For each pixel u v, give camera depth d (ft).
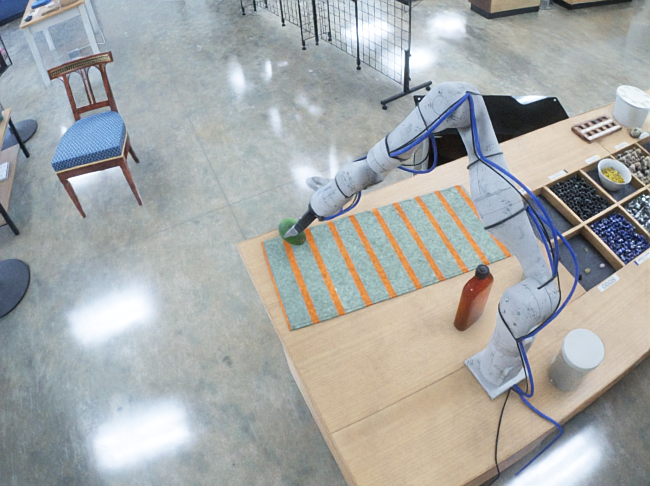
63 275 8.544
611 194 5.014
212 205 9.485
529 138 5.576
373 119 11.016
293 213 9.157
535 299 2.784
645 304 3.860
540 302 2.783
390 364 3.780
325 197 3.993
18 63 16.321
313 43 13.955
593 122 5.701
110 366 7.180
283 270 4.488
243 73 13.017
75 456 6.126
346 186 3.712
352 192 3.725
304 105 11.623
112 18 17.867
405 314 4.083
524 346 3.058
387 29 14.341
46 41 17.443
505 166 2.901
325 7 15.935
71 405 6.710
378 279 4.337
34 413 6.599
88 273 8.534
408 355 3.819
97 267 8.619
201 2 17.590
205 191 9.783
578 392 3.410
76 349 7.416
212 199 9.602
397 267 4.410
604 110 5.948
